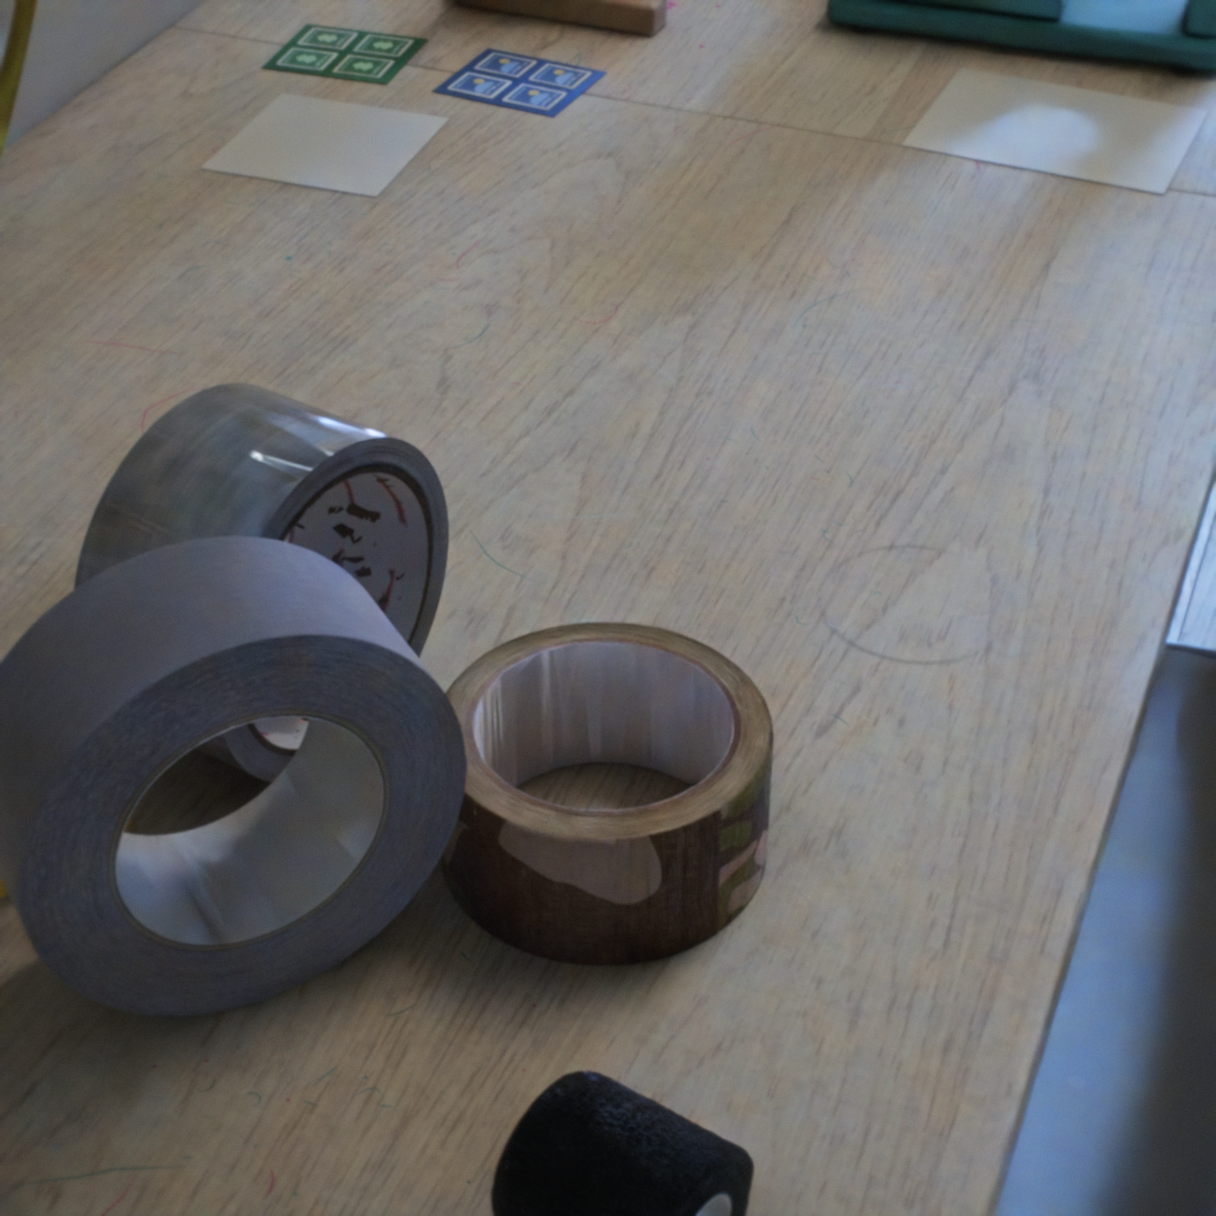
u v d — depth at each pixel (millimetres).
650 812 627
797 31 1192
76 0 1117
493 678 674
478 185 1047
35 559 808
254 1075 615
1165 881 1079
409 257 991
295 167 1060
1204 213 1024
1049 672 756
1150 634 773
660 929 642
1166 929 1055
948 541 817
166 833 693
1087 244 1000
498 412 888
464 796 634
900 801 704
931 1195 582
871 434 875
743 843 647
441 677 754
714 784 636
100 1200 581
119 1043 624
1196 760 1133
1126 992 1027
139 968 605
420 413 887
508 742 694
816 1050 622
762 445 869
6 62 561
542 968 647
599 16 1189
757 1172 588
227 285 970
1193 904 1062
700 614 782
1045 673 756
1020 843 689
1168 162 1064
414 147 1077
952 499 839
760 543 816
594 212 1025
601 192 1041
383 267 983
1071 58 1163
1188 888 1072
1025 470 855
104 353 924
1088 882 679
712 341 932
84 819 567
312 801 647
